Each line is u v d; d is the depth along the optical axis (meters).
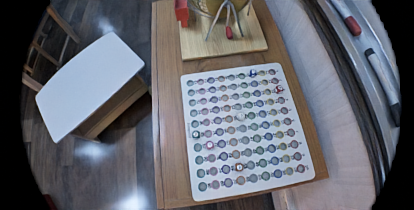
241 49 0.505
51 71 1.462
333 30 0.327
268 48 0.523
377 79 0.224
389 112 0.205
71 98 0.932
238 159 0.394
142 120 1.275
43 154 1.178
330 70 0.385
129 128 1.254
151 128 1.252
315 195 0.504
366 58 0.237
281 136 0.418
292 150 0.399
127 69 0.993
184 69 0.499
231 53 0.506
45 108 0.912
